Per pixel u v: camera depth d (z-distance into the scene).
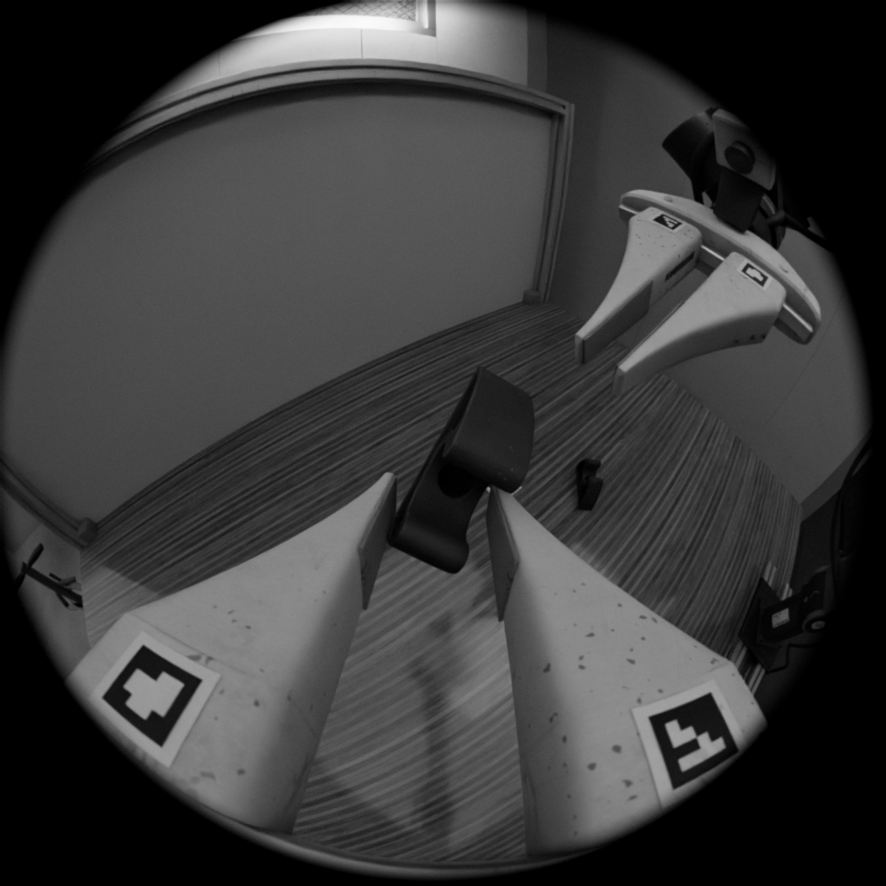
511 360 0.679
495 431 0.090
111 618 0.294
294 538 0.068
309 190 0.365
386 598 0.378
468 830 0.162
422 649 0.335
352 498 0.473
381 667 0.320
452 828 0.166
